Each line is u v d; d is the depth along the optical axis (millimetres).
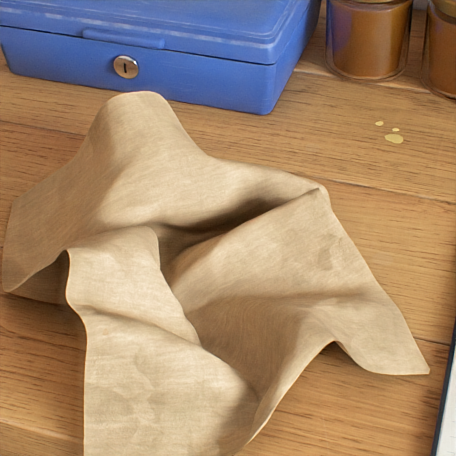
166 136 656
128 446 567
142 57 807
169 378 561
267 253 644
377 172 757
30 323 649
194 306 652
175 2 794
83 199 665
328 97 833
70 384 610
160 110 673
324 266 659
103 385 559
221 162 662
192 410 574
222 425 578
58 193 700
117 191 643
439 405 588
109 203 643
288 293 659
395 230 707
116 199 642
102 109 672
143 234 618
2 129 811
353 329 607
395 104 823
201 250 647
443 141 784
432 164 762
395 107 820
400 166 761
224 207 668
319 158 771
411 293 660
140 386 562
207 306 653
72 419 589
